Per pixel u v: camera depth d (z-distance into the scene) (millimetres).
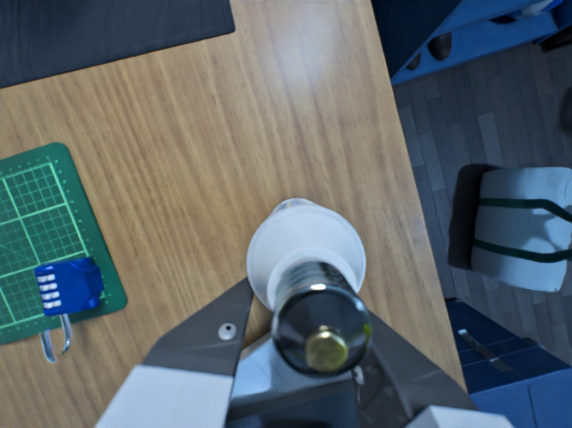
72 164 170
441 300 181
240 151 170
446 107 871
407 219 174
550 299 946
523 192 707
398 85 864
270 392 175
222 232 177
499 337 711
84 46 163
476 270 852
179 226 177
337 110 167
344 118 167
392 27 657
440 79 861
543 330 961
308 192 173
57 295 162
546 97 864
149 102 167
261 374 174
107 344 188
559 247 686
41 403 194
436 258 933
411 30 588
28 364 190
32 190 172
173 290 182
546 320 956
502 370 608
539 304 949
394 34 657
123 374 190
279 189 173
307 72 164
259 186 173
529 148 884
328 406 166
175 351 53
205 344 57
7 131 171
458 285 944
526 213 702
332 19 160
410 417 51
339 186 172
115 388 192
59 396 193
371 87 165
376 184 172
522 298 947
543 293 944
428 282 179
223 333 61
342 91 165
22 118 169
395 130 168
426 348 185
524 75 856
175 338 57
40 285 160
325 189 173
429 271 178
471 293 947
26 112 169
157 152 171
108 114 168
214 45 163
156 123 169
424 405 54
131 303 184
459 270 937
